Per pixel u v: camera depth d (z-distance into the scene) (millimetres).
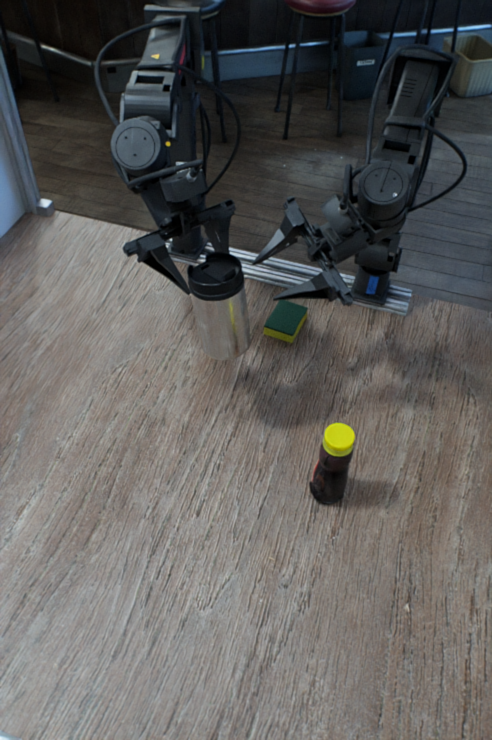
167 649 821
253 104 3254
